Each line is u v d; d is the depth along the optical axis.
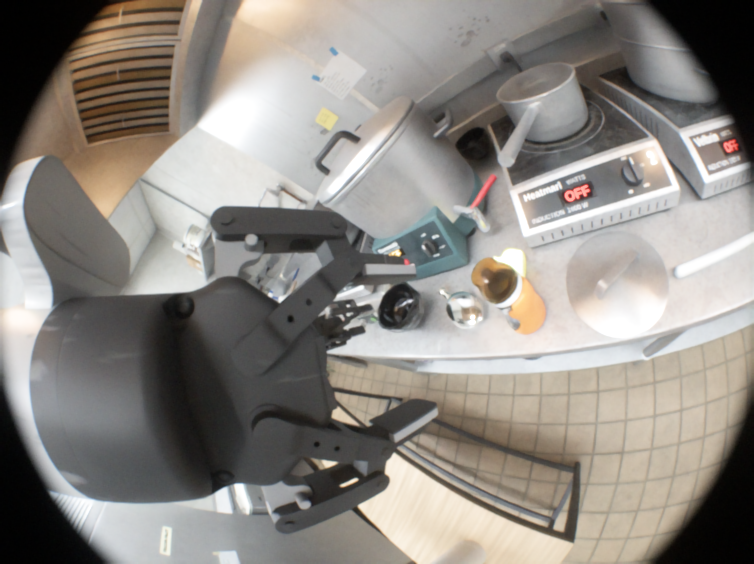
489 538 0.229
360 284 0.118
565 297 0.283
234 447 0.050
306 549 0.553
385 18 0.321
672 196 0.116
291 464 0.060
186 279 1.955
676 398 0.254
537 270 0.344
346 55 0.445
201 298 0.056
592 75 0.247
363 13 0.309
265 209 0.075
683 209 0.112
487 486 0.753
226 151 0.832
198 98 0.527
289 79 0.524
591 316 0.230
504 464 0.769
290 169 0.934
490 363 0.924
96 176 0.316
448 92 0.498
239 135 0.748
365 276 0.102
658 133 0.117
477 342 0.385
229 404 0.054
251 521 0.630
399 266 0.115
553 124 0.252
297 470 1.503
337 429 0.081
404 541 0.339
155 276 1.681
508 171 0.362
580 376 0.709
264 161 0.894
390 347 0.564
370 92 0.566
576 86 0.178
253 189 1.087
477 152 0.554
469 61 0.400
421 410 0.109
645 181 0.150
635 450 0.317
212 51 0.353
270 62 0.452
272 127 0.718
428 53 0.409
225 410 0.053
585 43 0.178
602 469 0.395
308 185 1.022
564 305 0.280
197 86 0.459
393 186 0.389
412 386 1.488
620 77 0.141
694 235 0.094
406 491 0.445
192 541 0.272
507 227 0.434
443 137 0.400
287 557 0.451
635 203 0.174
